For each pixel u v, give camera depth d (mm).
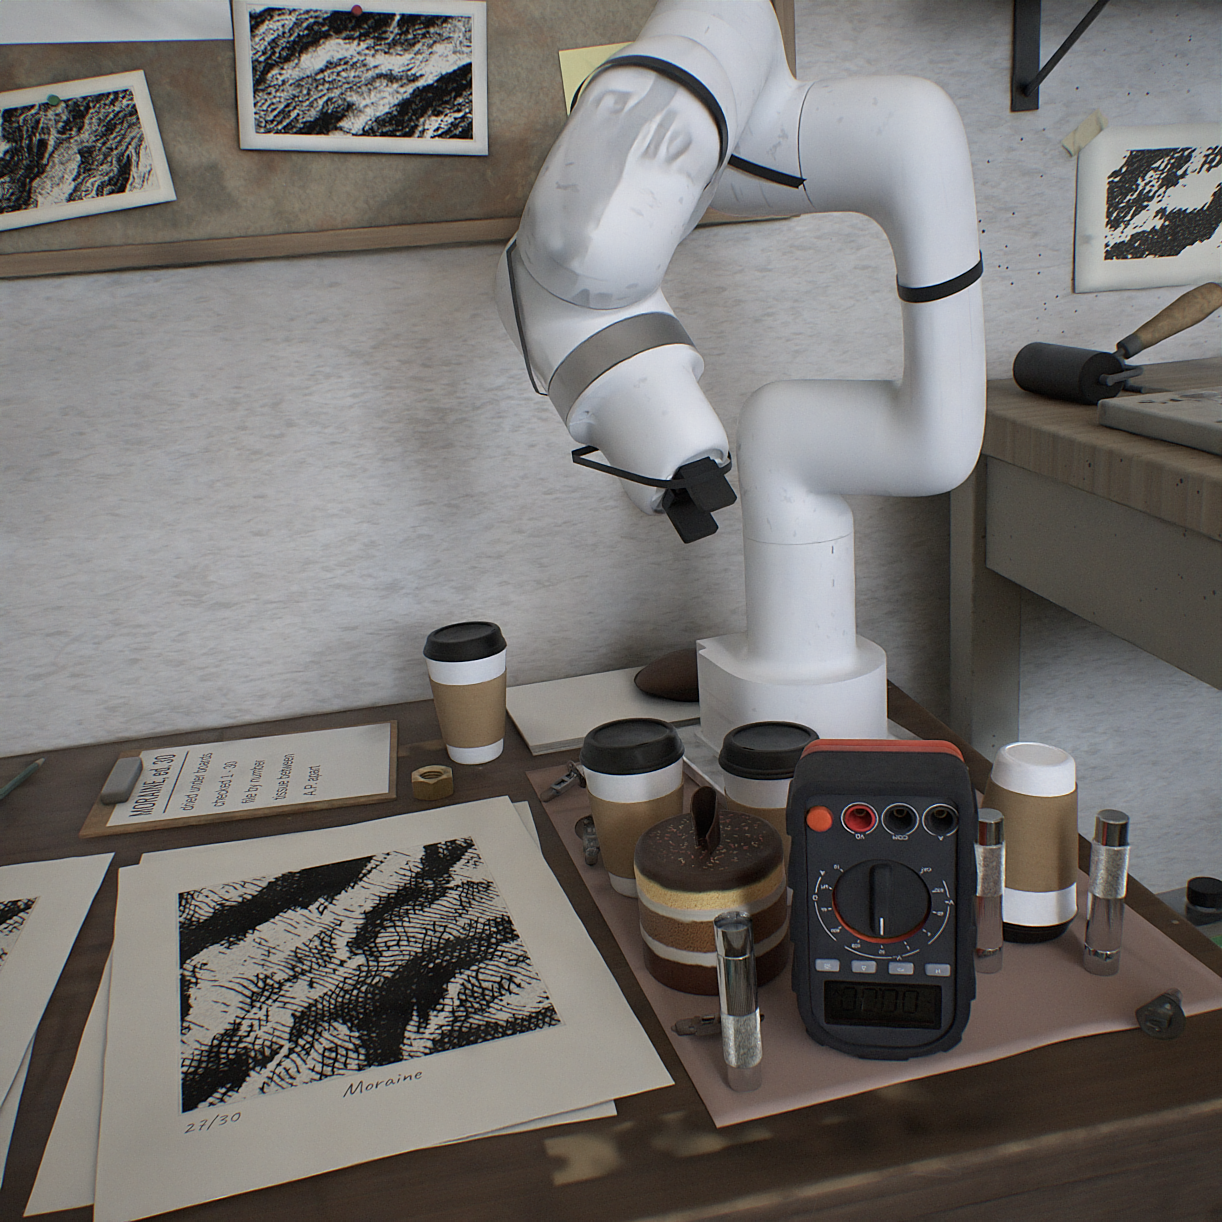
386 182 1163
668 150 674
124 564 1216
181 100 1113
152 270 1156
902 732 1085
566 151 666
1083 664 1449
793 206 879
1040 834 790
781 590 993
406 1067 733
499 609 1299
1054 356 1168
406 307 1207
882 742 706
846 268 1280
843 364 1305
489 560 1284
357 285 1194
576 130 673
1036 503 1172
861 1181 635
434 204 1175
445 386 1233
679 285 1252
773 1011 763
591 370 680
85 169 1107
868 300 1293
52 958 866
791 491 972
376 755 1145
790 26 1192
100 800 1095
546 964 821
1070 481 1041
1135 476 955
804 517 975
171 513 1213
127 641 1235
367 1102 706
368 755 1146
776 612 1000
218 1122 699
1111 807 1506
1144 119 1302
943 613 1399
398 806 1056
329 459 1229
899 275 867
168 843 1021
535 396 1252
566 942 843
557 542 1293
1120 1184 683
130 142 1109
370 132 1143
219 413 1198
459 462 1254
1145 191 1318
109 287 1152
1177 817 1528
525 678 1323
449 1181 651
